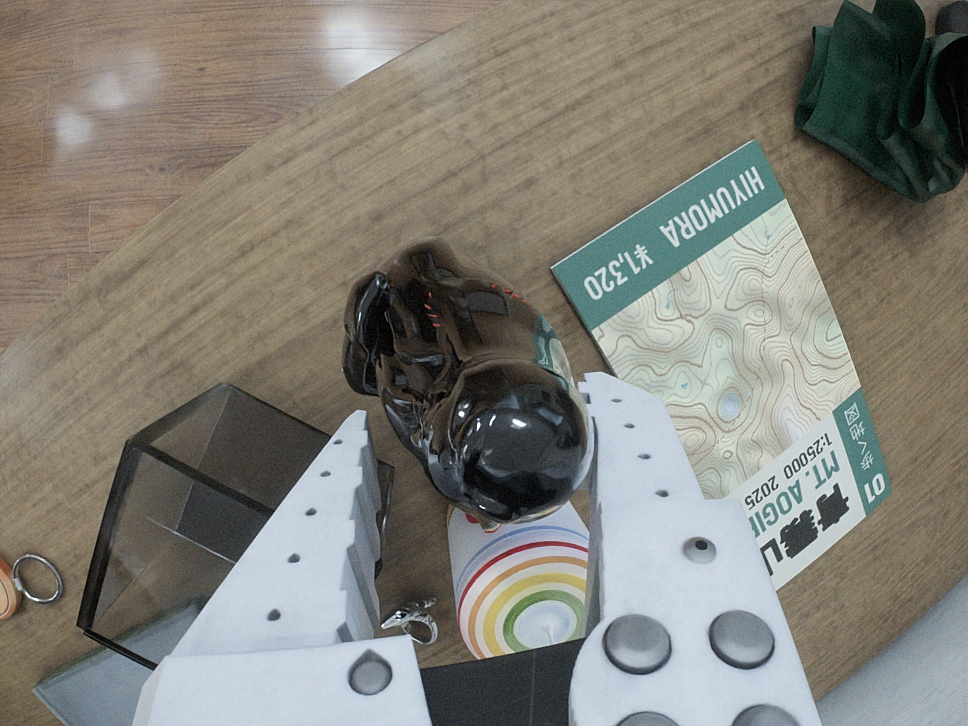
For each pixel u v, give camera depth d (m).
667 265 0.205
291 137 0.182
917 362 0.240
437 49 0.183
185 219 0.183
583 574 0.146
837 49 0.184
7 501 0.192
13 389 0.184
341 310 0.198
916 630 0.290
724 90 0.199
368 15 0.918
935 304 0.235
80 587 0.205
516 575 0.143
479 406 0.061
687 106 0.199
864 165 0.208
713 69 0.197
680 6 0.190
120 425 0.194
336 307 0.197
